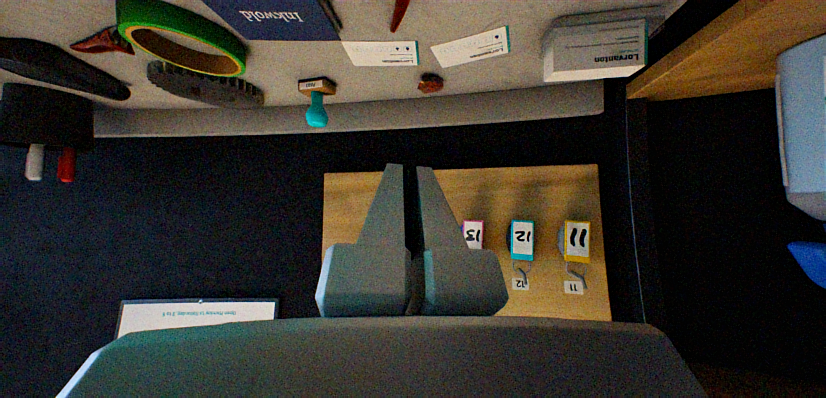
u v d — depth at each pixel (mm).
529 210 421
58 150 524
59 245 572
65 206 578
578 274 382
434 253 54
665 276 401
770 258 388
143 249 546
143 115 551
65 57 373
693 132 411
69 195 579
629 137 396
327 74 389
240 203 524
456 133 466
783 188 391
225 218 526
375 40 312
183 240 536
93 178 575
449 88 433
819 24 272
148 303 528
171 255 537
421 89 406
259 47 333
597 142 428
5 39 356
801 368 377
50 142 476
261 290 503
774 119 399
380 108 476
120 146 572
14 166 599
